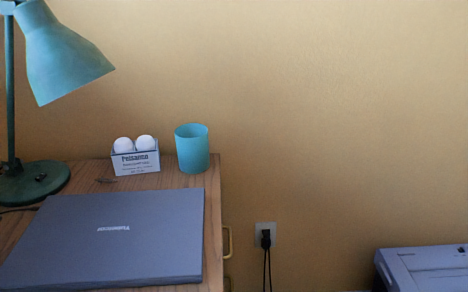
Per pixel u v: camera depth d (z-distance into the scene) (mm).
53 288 554
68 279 555
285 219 1112
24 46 800
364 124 953
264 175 1021
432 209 1126
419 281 993
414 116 949
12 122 729
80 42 577
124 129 920
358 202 1093
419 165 1033
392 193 1082
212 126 930
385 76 886
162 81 860
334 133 962
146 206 706
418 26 826
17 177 802
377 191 1075
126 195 739
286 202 1077
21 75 833
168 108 897
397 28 826
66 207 710
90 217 681
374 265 1247
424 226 1162
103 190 792
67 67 552
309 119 936
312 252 1196
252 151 977
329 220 1125
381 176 1046
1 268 578
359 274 1267
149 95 876
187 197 728
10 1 566
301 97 902
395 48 850
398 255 1077
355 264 1239
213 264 602
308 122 940
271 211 1092
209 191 780
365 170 1032
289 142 969
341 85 891
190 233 637
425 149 1006
